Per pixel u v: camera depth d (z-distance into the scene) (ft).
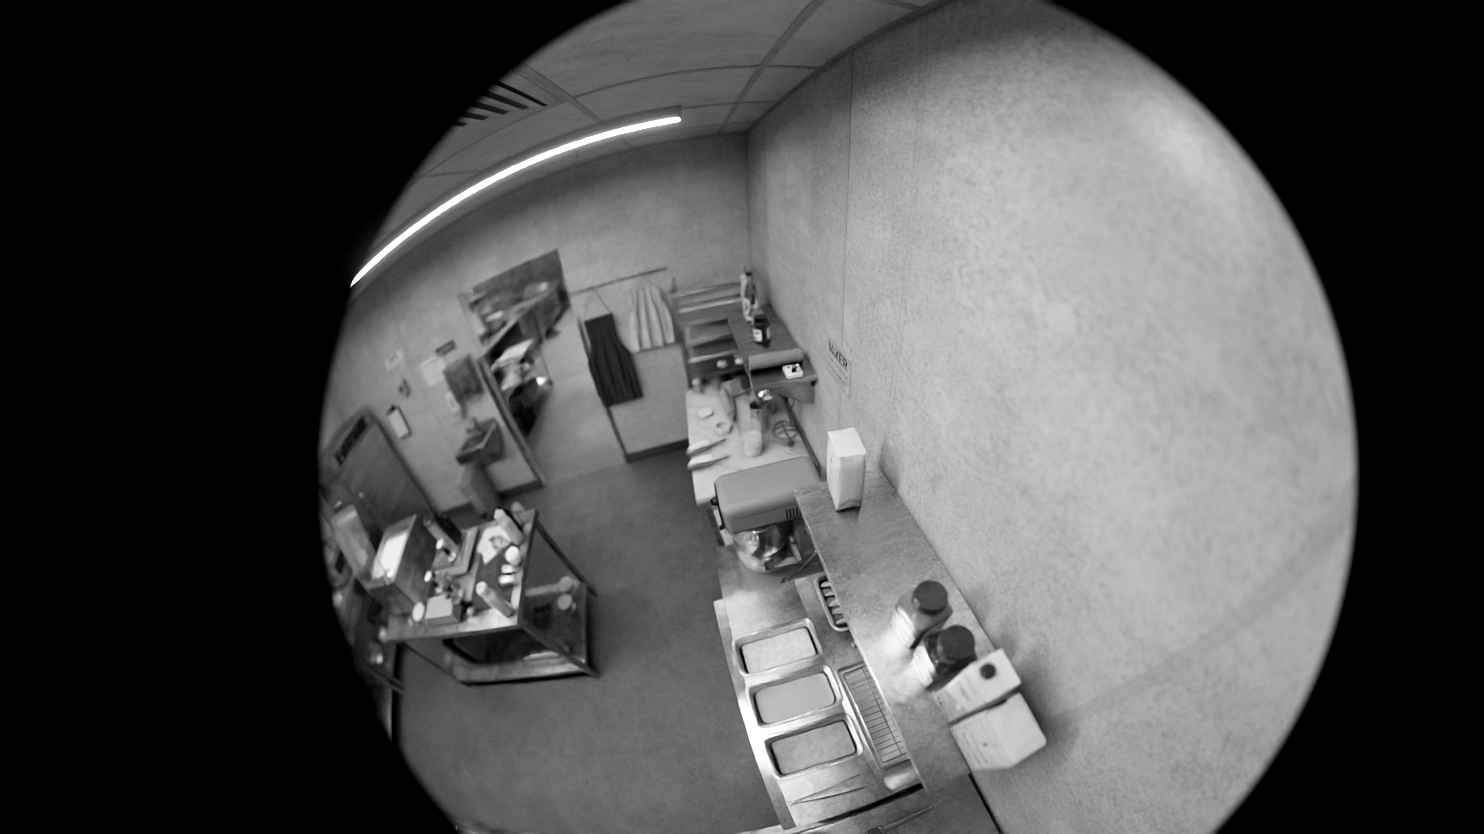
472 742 3.836
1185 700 0.903
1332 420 0.316
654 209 6.329
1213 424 0.799
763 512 4.697
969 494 2.419
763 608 4.538
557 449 11.104
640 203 6.082
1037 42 0.611
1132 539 1.242
